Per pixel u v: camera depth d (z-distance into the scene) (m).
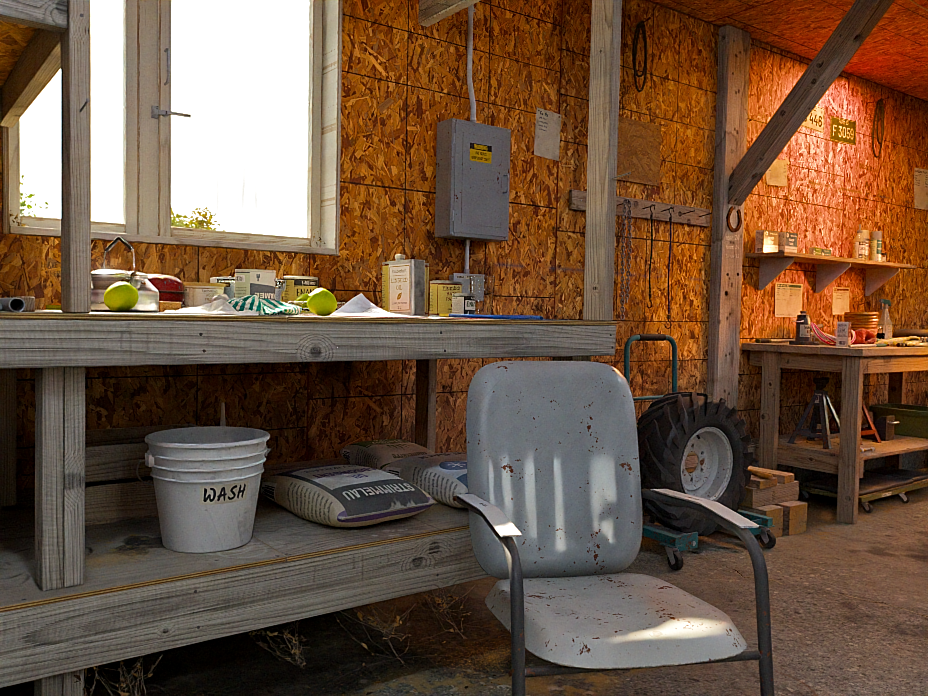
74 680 1.597
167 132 2.728
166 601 1.656
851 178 5.109
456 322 2.040
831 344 4.257
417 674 2.253
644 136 3.945
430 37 3.203
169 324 1.623
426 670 2.279
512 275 3.507
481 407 1.939
